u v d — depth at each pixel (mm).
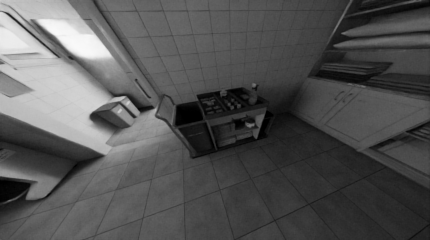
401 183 902
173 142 1510
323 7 894
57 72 1318
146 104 2420
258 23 839
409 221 716
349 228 708
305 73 1401
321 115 1392
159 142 1530
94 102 1655
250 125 1085
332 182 945
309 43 1101
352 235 682
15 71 997
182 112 1157
